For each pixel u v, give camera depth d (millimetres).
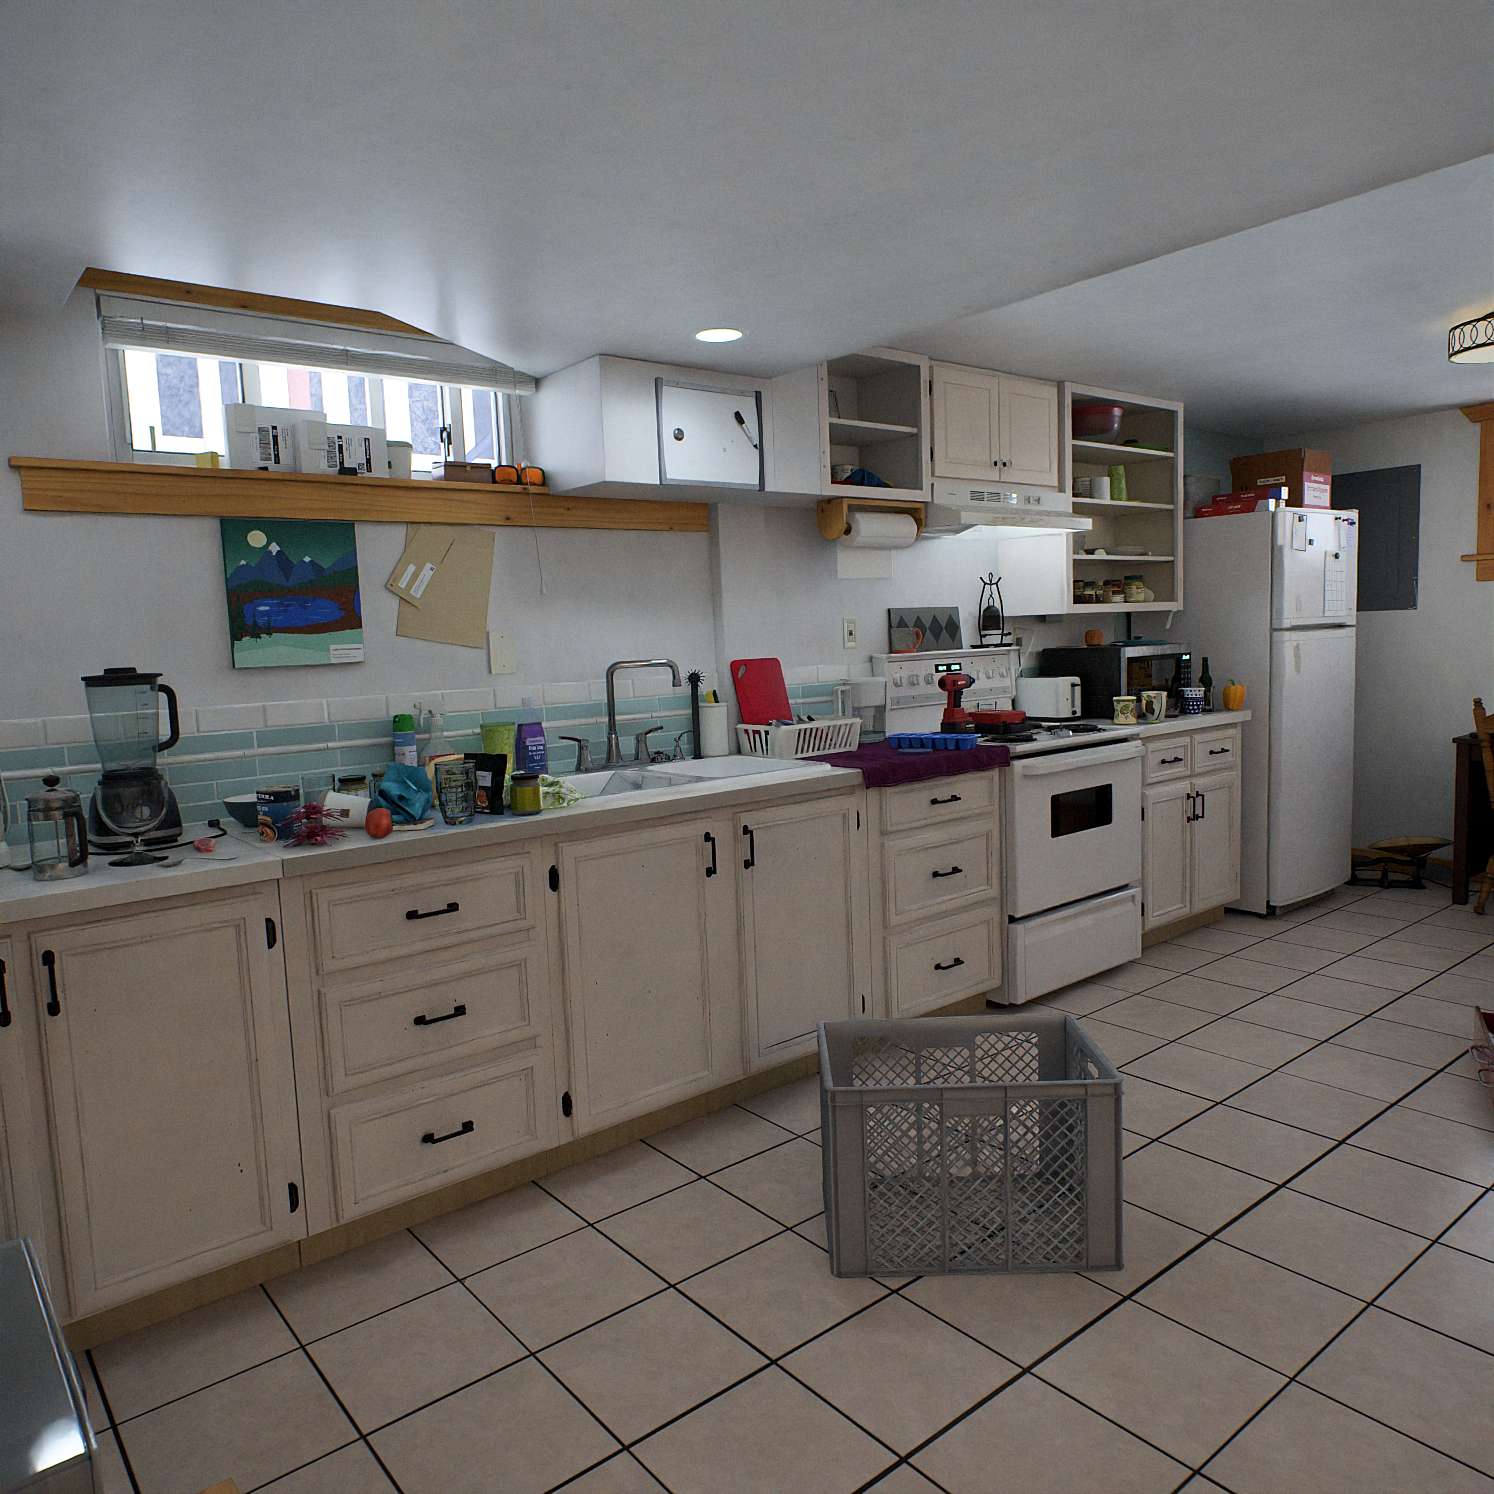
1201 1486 1680
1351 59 1511
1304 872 4776
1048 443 4172
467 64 1434
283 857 2192
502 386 3115
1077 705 4444
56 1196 2011
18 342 2393
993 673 4381
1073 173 1861
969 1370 1961
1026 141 1730
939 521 3754
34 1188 1972
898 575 4157
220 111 1532
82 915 2011
